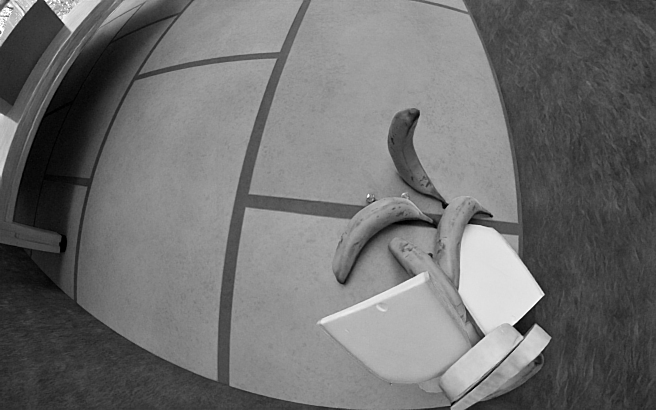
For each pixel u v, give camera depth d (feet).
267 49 1.307
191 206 1.065
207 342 0.912
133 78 1.329
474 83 1.246
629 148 0.373
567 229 0.706
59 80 0.668
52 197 1.091
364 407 0.847
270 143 1.138
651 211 0.286
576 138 0.652
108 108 1.268
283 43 1.318
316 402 0.854
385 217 0.940
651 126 0.256
